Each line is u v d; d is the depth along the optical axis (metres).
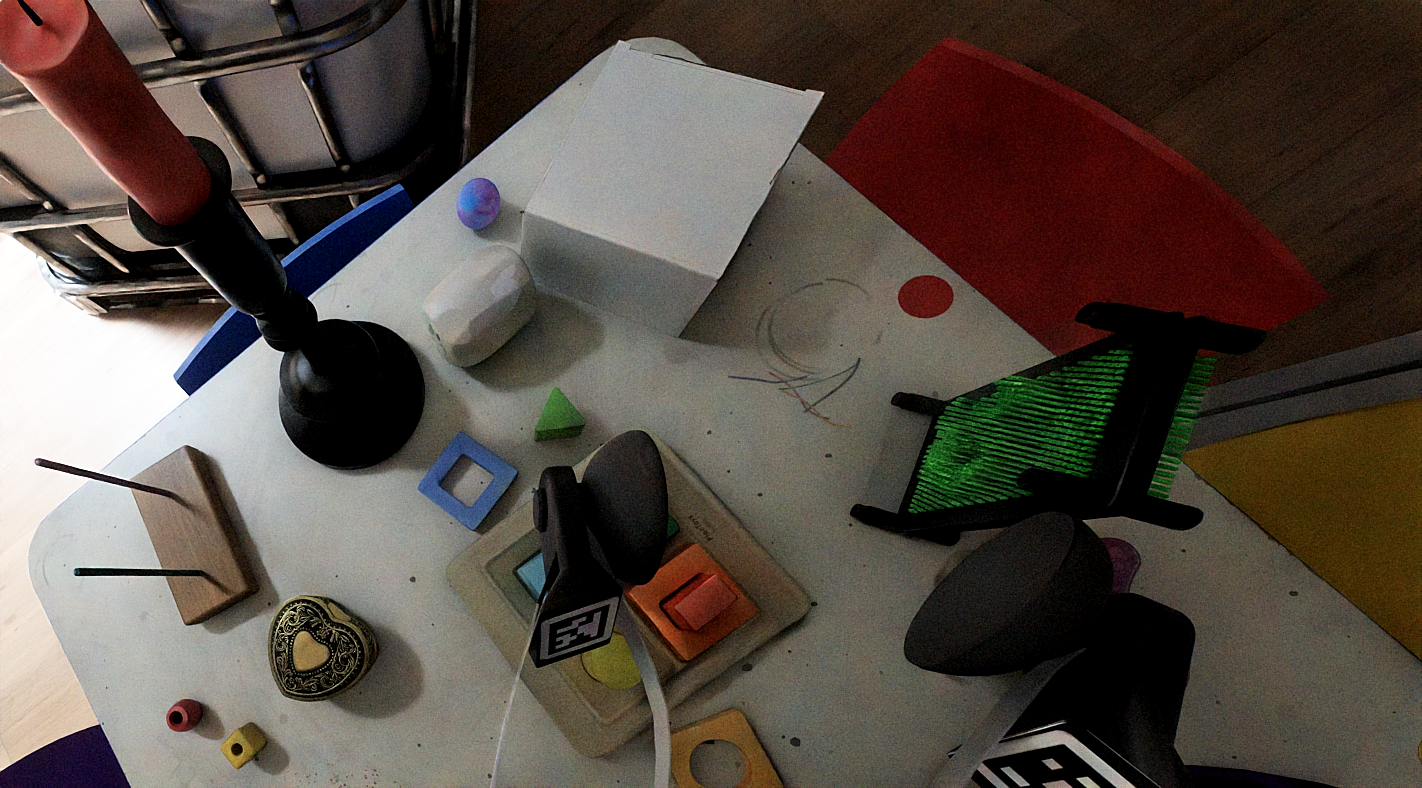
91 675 0.469
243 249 0.225
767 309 0.370
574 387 0.396
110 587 0.475
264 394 0.459
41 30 0.142
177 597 0.432
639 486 0.112
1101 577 0.088
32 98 0.660
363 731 0.404
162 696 0.449
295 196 0.800
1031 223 0.395
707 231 0.312
